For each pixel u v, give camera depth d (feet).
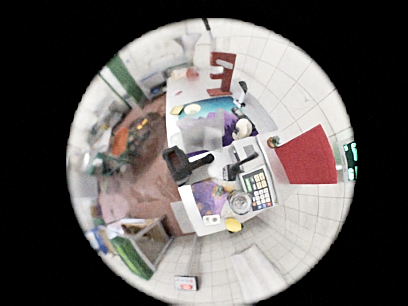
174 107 1.385
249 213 1.032
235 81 1.427
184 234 3.173
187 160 0.534
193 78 1.847
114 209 2.947
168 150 0.474
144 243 2.025
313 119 0.370
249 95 1.343
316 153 0.288
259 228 2.184
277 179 0.761
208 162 1.031
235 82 1.453
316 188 0.498
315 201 0.480
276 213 1.647
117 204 3.125
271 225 1.885
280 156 0.772
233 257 1.236
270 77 0.611
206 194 1.085
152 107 5.041
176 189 3.720
